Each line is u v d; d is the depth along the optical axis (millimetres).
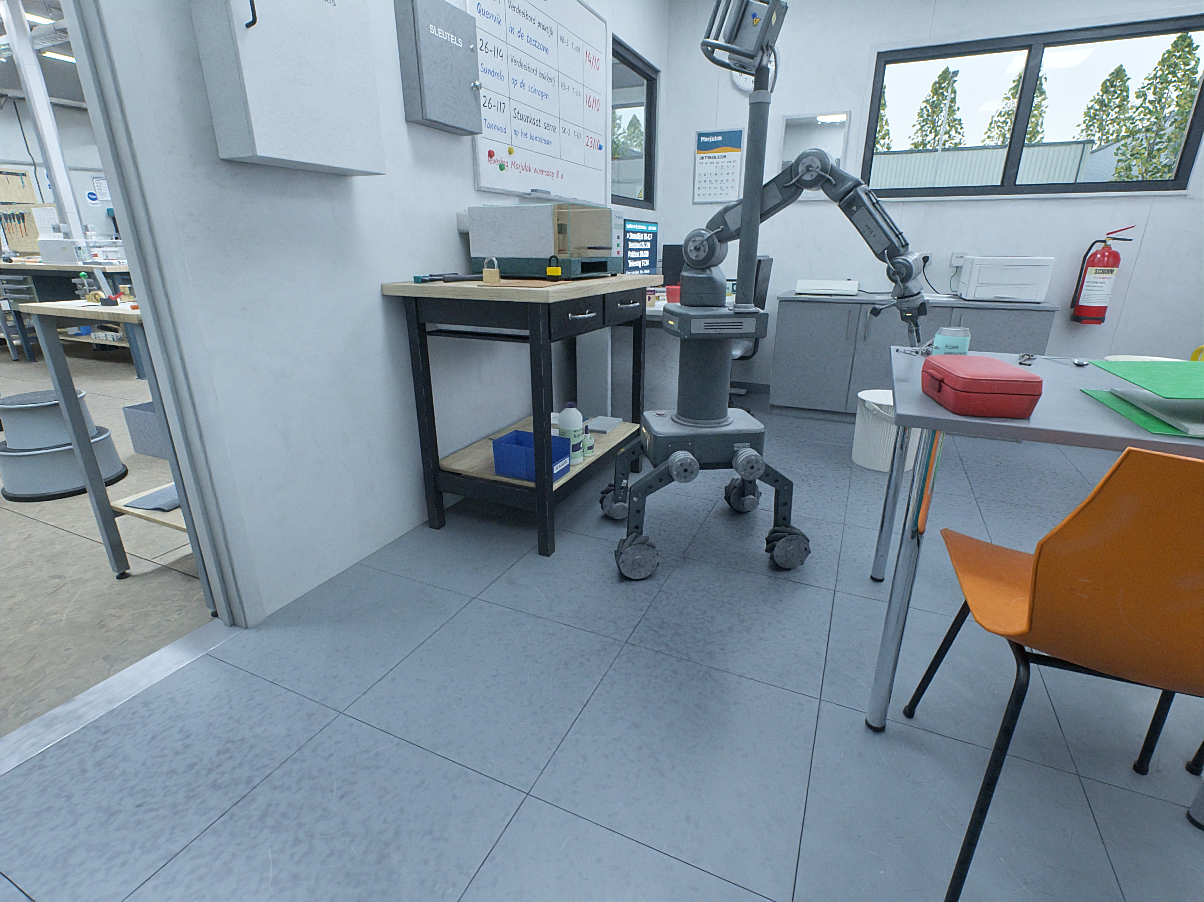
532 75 2448
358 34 1514
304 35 1380
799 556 1888
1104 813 1090
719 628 1614
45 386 4317
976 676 1438
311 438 1711
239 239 1439
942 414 1005
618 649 1528
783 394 3583
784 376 3548
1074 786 1145
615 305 2191
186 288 1331
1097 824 1070
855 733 1267
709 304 1756
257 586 1601
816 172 1507
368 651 1517
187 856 1007
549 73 2562
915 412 1016
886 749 1227
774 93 3616
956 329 1223
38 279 4818
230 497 1495
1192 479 623
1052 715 1319
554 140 2675
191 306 1346
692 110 3838
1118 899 947
